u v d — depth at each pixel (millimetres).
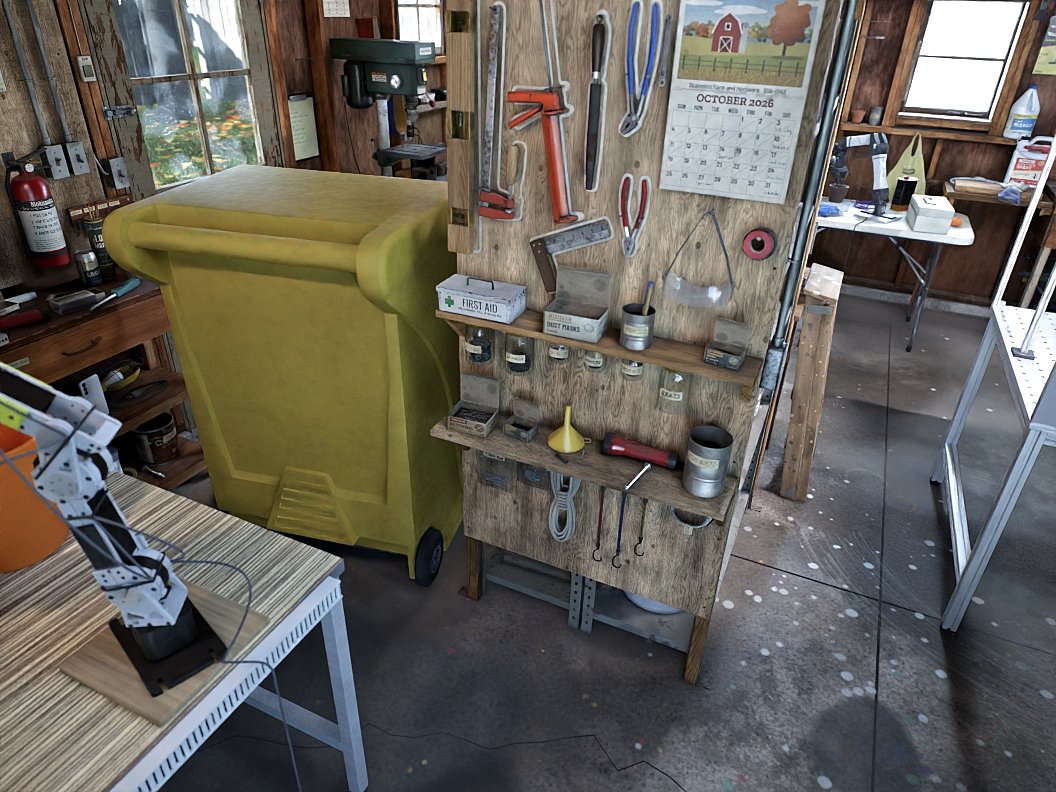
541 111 1550
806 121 1339
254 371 2163
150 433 2772
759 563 2632
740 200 1454
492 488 2124
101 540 1076
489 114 1584
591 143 1516
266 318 2053
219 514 1565
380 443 2184
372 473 2255
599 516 1961
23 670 1195
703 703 2093
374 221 1848
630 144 1499
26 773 1039
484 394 1913
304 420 2213
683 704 2088
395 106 4046
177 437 2898
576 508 2015
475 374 1900
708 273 1550
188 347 2164
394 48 3312
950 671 2221
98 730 1103
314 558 1452
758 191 1421
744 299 1541
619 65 1439
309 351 2074
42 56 2265
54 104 2350
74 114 2416
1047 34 4127
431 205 2000
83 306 2334
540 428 1914
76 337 2284
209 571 1411
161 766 1071
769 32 1293
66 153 2392
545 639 2286
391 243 1741
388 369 2038
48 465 995
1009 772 1930
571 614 2310
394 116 3963
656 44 1392
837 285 2682
